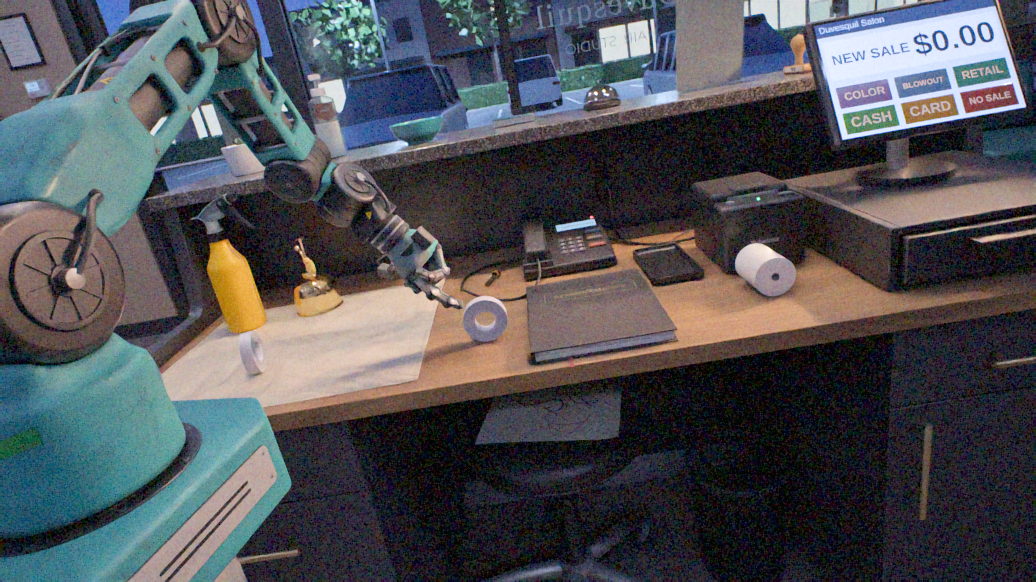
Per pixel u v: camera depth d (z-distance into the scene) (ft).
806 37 3.307
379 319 3.720
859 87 3.213
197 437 1.693
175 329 3.960
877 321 2.655
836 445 3.499
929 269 2.742
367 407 2.776
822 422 3.638
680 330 2.849
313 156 2.727
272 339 3.724
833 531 3.752
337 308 4.065
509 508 5.526
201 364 3.538
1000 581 3.250
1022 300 2.628
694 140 4.477
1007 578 3.243
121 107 1.658
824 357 3.459
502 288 3.864
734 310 2.949
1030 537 3.147
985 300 2.626
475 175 4.548
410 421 3.984
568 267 3.863
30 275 1.286
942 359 2.776
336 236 4.700
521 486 3.447
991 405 2.865
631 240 4.347
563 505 4.078
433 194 4.594
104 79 1.753
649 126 4.438
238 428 1.711
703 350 2.694
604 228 4.249
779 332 2.668
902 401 2.851
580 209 4.648
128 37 1.947
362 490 3.008
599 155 4.489
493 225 4.684
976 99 3.156
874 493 3.143
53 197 1.412
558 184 4.579
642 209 4.654
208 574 1.487
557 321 3.046
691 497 5.243
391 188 4.574
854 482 3.350
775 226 3.276
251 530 1.645
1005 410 2.875
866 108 3.199
